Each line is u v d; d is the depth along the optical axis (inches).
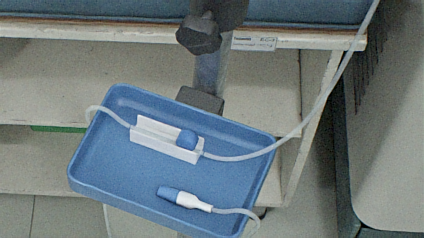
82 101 56.40
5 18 44.70
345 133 61.21
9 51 58.43
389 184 51.58
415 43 44.44
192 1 25.18
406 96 45.77
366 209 55.32
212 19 24.79
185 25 24.03
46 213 67.87
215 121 28.64
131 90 29.20
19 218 67.75
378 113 51.32
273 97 56.06
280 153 64.39
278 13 42.44
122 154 28.83
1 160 64.89
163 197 27.76
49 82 57.17
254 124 55.17
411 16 45.43
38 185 63.82
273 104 55.82
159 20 43.31
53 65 57.78
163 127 28.62
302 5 42.01
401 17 47.37
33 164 64.65
